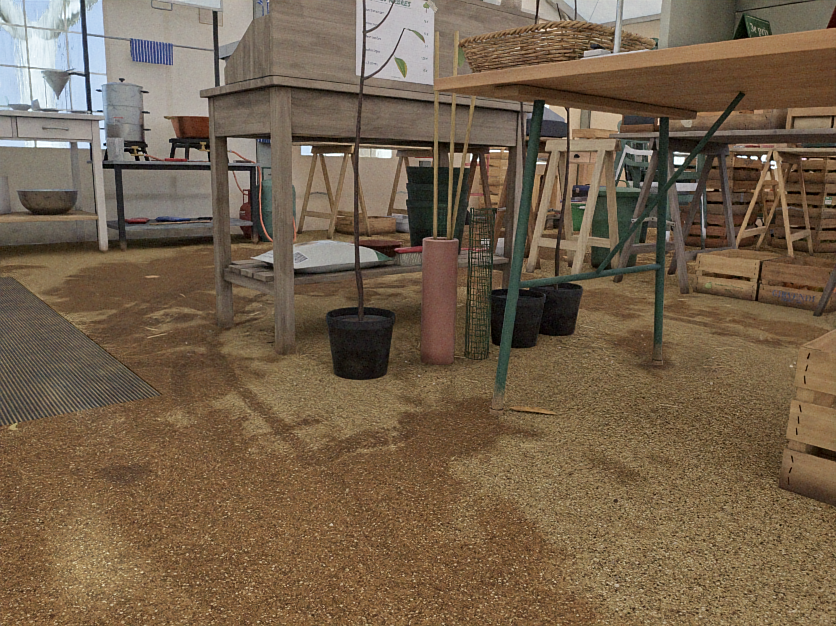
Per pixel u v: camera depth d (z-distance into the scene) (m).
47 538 0.987
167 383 1.712
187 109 5.102
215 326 2.334
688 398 1.685
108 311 2.533
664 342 2.249
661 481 1.223
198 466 1.243
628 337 2.308
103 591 0.868
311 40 1.839
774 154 4.242
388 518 1.074
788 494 1.178
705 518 1.091
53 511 1.065
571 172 8.214
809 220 5.146
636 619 0.838
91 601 0.847
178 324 2.351
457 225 2.577
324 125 1.945
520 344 2.129
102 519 1.046
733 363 2.011
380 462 1.279
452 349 1.945
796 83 1.230
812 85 1.248
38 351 1.982
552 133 3.859
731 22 1.217
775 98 1.470
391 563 0.950
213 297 2.849
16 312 2.482
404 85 2.069
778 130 2.705
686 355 2.091
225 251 2.269
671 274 3.806
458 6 2.149
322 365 1.901
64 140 3.925
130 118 4.405
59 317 2.426
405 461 1.286
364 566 0.941
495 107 2.336
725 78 1.202
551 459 1.309
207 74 5.152
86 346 2.040
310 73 1.856
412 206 2.563
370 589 0.889
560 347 2.150
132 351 1.998
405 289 3.140
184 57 5.016
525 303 2.082
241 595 0.869
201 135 4.662
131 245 4.625
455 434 1.424
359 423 1.474
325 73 1.886
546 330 2.309
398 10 2.003
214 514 1.072
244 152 5.457
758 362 2.028
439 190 2.504
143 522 1.041
